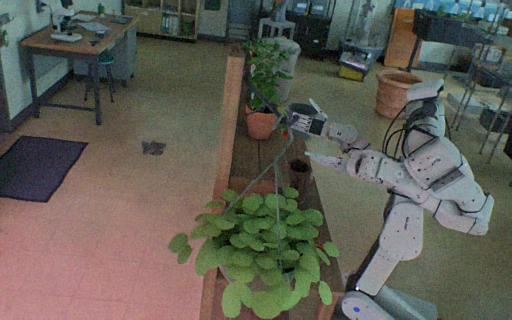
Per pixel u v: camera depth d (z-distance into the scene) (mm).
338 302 2059
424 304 2004
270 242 985
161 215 2930
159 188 3213
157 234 2753
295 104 4375
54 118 4027
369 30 6650
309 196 1894
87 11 4907
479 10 7034
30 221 2717
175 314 2223
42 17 4065
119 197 3056
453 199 1261
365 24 6629
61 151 3511
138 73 5425
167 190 3202
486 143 4785
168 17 6841
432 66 7531
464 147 4608
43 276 2335
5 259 2406
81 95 4582
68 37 3737
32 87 3835
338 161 1478
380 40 7328
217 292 2051
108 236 2684
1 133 3646
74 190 3066
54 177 3172
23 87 3853
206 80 5522
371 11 6515
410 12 7037
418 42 6485
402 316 1889
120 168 3396
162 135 3990
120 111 4346
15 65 3660
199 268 975
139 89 4946
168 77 5437
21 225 2673
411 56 6617
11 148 3454
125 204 2992
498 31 4567
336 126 1822
